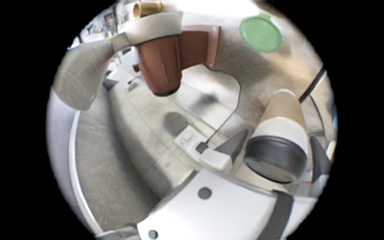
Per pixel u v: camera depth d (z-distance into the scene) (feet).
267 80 0.541
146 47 0.325
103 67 0.210
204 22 0.411
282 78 0.377
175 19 0.205
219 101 1.357
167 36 0.321
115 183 0.421
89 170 0.231
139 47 0.311
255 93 0.772
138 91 1.755
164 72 0.554
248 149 0.175
